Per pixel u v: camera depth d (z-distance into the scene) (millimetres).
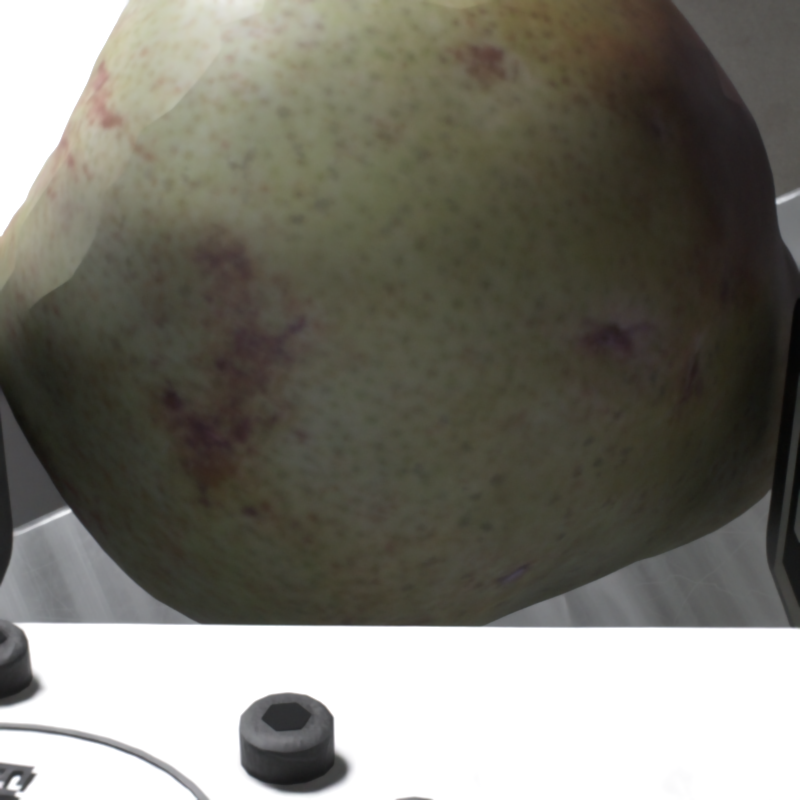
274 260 124
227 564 138
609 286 130
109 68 133
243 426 129
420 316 124
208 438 131
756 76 1306
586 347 131
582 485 137
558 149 128
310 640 92
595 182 129
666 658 91
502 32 129
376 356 125
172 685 87
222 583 141
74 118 136
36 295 137
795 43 1319
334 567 135
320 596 138
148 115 127
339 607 139
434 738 82
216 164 125
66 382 138
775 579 163
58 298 135
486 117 127
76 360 136
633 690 87
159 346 129
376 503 131
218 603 145
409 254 124
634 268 132
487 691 87
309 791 77
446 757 80
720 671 89
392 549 134
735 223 143
